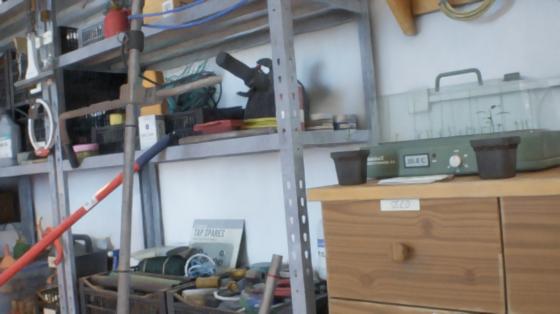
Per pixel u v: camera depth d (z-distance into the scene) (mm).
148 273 1786
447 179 976
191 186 2000
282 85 1197
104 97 2153
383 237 999
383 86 1488
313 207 1657
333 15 1550
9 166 2087
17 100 2169
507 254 859
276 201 1748
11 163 2080
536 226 829
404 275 976
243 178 1834
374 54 1501
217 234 1893
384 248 999
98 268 2261
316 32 1619
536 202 827
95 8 2230
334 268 1071
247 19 1541
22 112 2142
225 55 1253
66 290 1845
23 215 2746
